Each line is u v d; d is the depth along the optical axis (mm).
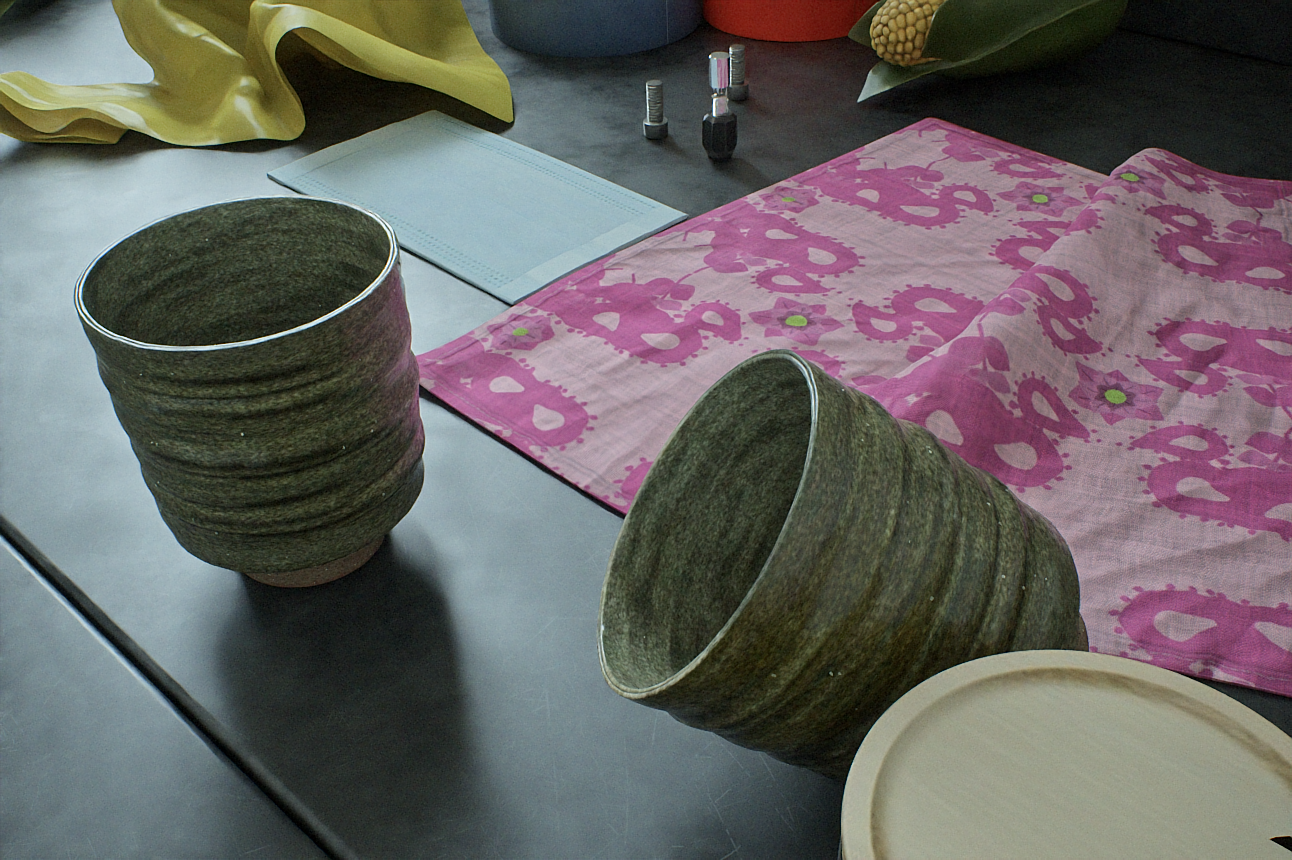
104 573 365
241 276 360
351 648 338
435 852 285
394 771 304
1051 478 380
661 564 300
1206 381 417
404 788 300
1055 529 274
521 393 427
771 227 517
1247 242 489
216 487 314
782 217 524
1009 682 222
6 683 332
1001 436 385
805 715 242
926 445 257
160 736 316
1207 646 324
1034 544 259
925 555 239
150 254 341
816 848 282
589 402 421
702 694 240
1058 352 414
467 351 449
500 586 354
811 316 459
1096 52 662
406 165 574
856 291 472
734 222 522
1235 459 383
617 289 480
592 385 429
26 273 513
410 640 339
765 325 456
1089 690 220
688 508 303
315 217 351
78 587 361
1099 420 401
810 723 244
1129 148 567
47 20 772
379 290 308
